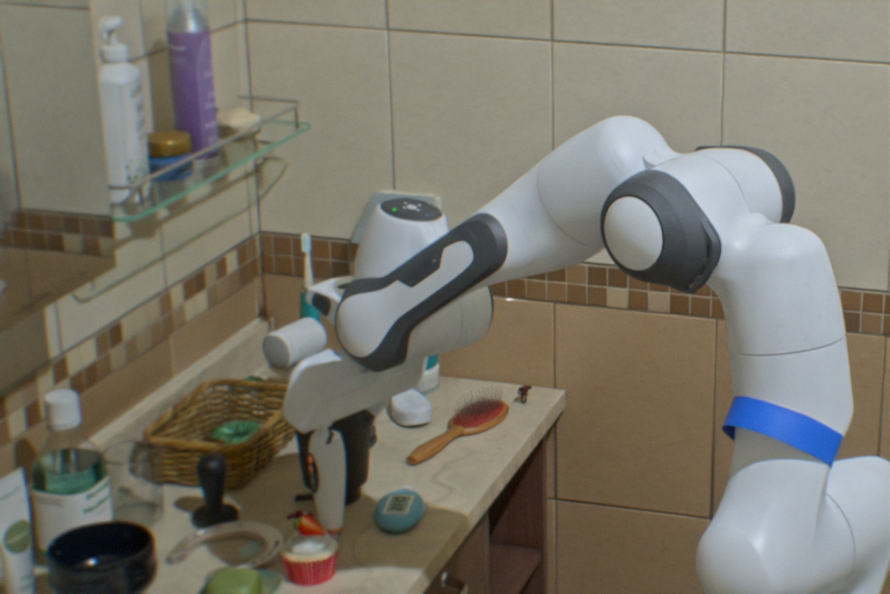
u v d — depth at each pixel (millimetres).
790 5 2282
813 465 1497
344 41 2447
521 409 2469
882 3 2253
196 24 2150
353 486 2148
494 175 2462
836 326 1505
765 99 2332
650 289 2465
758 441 1507
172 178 2122
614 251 1501
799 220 2378
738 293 1495
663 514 2582
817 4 2273
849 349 2424
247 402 2416
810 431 1493
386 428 2394
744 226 1513
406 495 2145
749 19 2301
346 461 2127
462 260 1643
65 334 2092
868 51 2278
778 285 1477
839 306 1516
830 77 2302
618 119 1590
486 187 2471
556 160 1607
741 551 1472
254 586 1881
